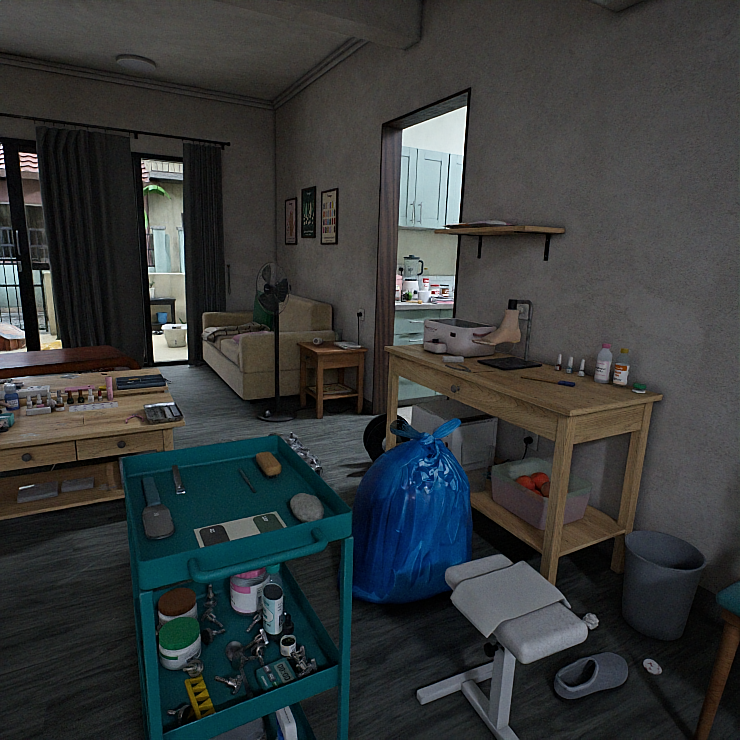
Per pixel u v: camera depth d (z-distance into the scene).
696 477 1.777
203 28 3.552
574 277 2.164
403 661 1.544
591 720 1.366
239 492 1.034
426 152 3.979
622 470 2.032
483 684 1.470
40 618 1.672
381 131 3.449
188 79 4.636
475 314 2.747
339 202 4.120
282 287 3.438
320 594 1.834
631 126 1.888
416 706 1.391
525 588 1.238
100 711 1.345
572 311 2.186
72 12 3.373
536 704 1.409
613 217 1.981
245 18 3.378
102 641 1.583
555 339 2.279
